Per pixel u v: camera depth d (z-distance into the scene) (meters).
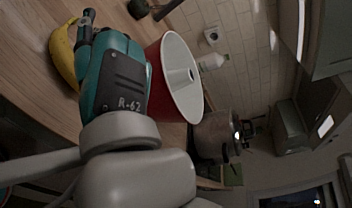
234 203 1.198
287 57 0.709
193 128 0.595
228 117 0.553
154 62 0.283
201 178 0.575
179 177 0.053
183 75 0.366
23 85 0.112
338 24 0.238
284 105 0.982
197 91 0.499
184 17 0.600
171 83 0.374
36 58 0.132
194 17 0.597
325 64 0.350
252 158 1.426
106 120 0.054
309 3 0.268
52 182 0.580
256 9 0.533
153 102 0.303
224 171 1.004
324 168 0.945
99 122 0.053
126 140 0.053
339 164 0.865
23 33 0.112
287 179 1.101
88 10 0.085
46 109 0.139
